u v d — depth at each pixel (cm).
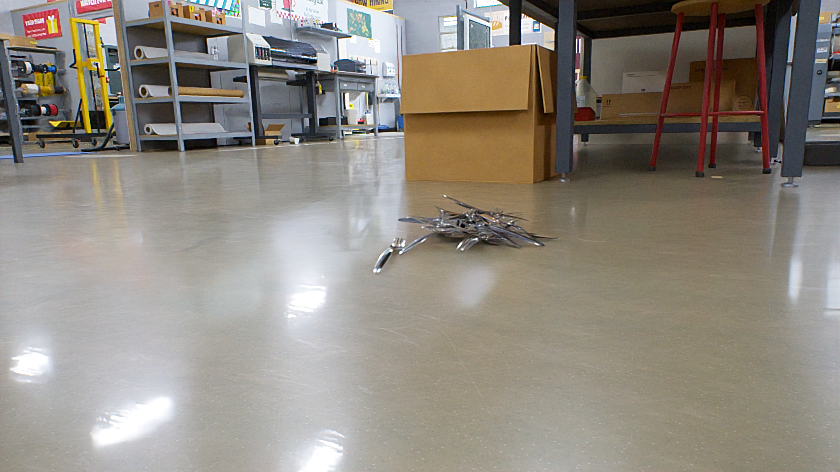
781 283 74.5
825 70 746.3
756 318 62.1
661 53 434.0
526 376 49.6
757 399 44.6
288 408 45.1
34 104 1057.5
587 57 435.4
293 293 75.9
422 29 1343.1
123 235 120.7
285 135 767.9
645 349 54.7
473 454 38.2
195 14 567.0
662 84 351.8
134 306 72.1
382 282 80.0
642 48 439.3
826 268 81.1
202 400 46.8
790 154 167.5
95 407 46.1
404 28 1359.4
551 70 198.7
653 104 350.0
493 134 198.0
